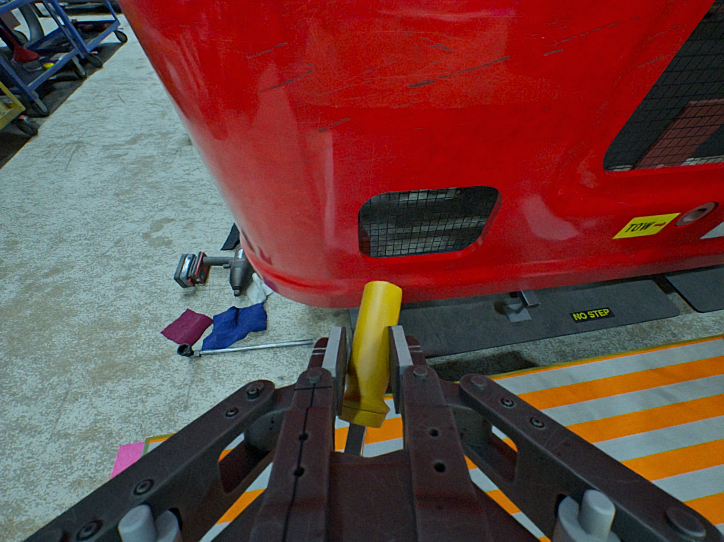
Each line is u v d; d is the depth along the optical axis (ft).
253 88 0.984
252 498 0.708
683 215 1.838
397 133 1.134
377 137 1.139
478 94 1.047
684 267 2.377
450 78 0.992
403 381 0.320
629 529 0.182
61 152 5.798
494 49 0.936
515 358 3.346
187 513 0.224
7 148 5.873
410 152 1.209
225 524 0.679
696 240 2.123
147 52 1.096
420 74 0.972
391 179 1.311
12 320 3.599
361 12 0.825
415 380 0.313
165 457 0.225
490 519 0.181
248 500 0.706
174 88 1.134
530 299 2.287
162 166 5.534
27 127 6.024
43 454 2.766
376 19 0.842
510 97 1.069
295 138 1.118
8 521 2.477
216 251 4.281
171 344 3.425
